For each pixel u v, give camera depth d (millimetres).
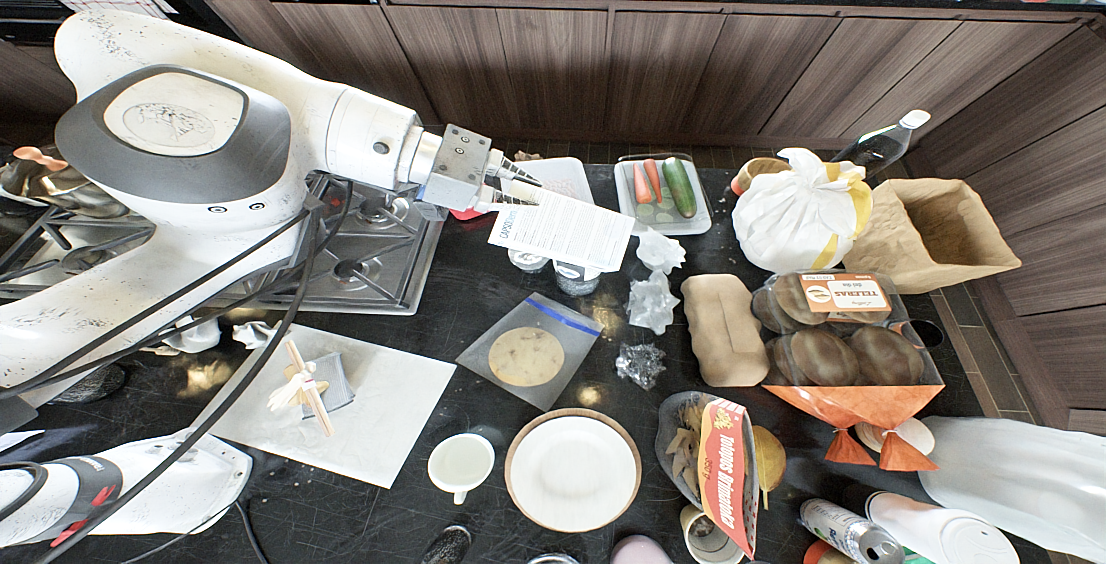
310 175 798
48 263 686
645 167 782
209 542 514
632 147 2161
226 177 185
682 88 1709
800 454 572
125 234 769
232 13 1445
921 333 585
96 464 458
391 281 716
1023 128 1504
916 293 700
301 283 200
